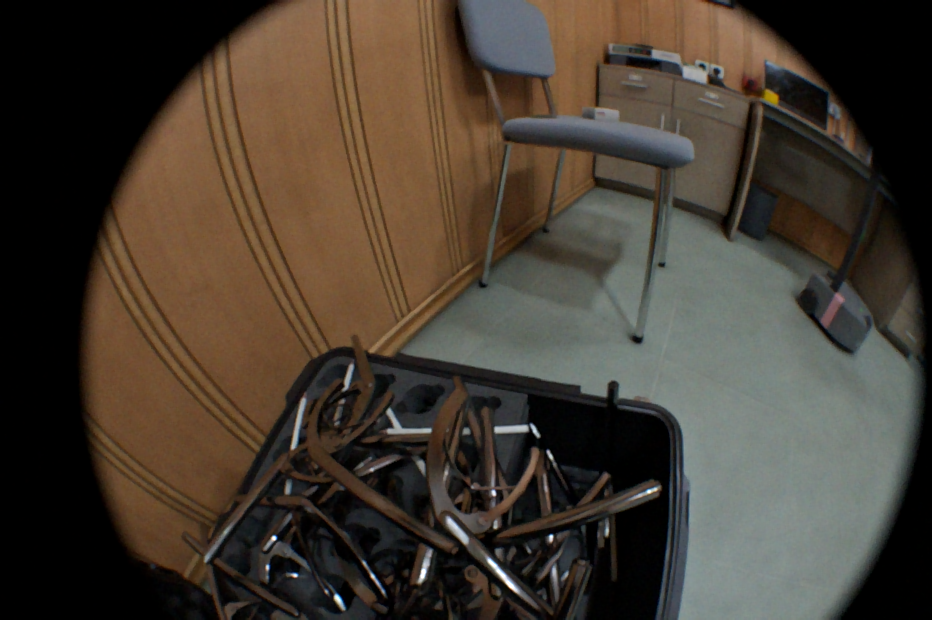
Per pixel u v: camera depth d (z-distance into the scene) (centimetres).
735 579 31.2
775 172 100.9
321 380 40.9
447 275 78.3
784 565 29.2
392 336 67.8
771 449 46.2
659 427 34.3
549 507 25.7
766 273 93.3
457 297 83.4
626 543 35.3
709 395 57.3
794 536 32.3
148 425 21.3
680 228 115.9
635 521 35.0
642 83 93.0
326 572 22.8
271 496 23.3
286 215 35.4
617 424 37.3
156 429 22.8
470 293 84.4
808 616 18.7
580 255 96.7
